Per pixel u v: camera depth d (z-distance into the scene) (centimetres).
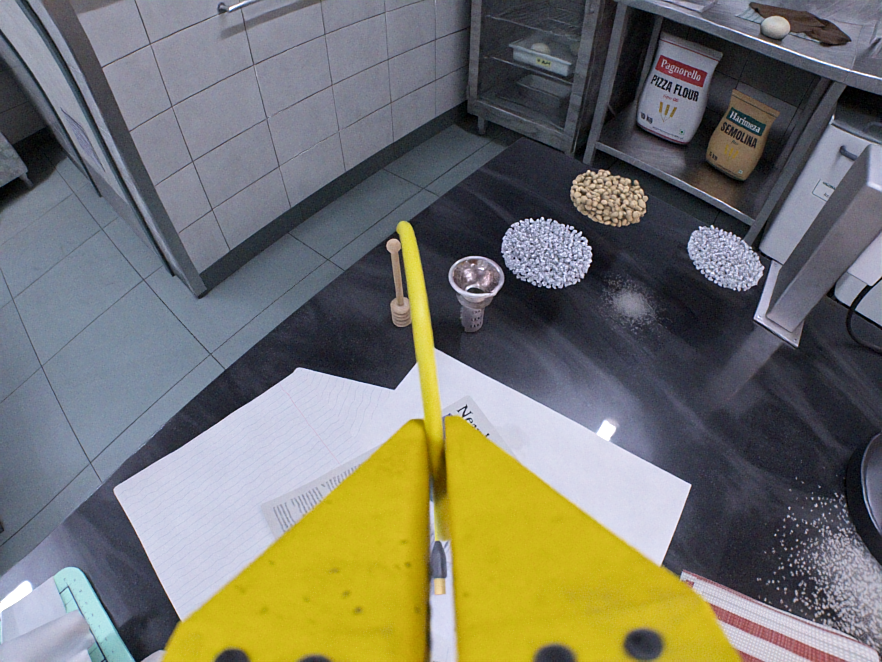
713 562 32.7
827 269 38.4
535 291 50.2
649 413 41.3
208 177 139.8
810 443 38.3
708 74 158.7
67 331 155.8
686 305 49.0
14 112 231.6
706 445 39.1
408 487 8.2
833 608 29.3
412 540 6.7
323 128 168.0
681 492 36.6
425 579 7.2
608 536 6.1
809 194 134.5
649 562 5.4
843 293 145.7
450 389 43.0
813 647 27.2
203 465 38.4
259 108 140.5
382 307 49.0
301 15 130.4
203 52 112.8
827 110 114.6
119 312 161.0
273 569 5.9
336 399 42.6
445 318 48.1
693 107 169.3
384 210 191.4
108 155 123.3
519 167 64.0
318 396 42.7
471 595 5.3
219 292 166.0
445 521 11.9
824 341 45.7
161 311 160.9
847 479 35.4
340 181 192.2
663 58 165.7
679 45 160.5
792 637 27.8
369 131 188.8
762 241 161.9
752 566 32.1
